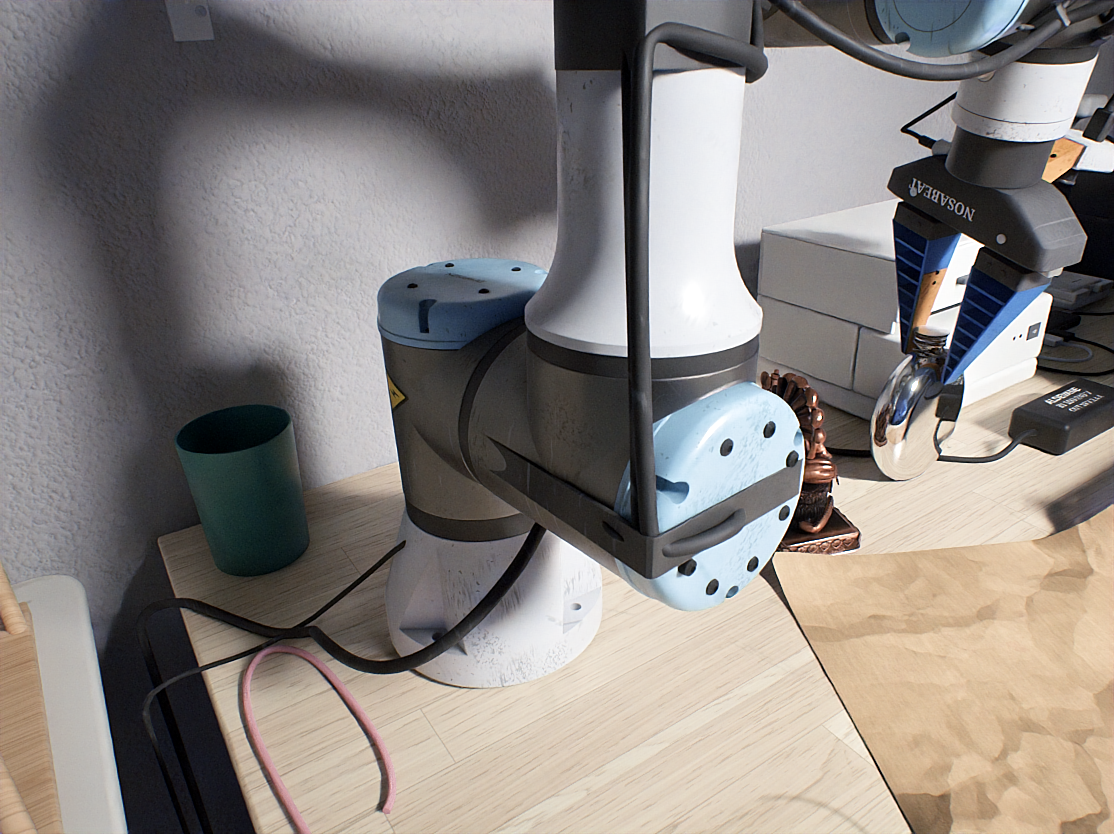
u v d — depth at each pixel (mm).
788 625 464
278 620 487
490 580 411
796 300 716
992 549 518
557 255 291
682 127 250
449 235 634
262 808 368
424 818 359
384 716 414
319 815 363
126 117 490
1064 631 448
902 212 544
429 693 428
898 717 398
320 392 620
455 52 587
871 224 721
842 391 701
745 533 302
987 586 486
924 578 495
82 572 568
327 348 611
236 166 533
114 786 385
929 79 316
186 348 555
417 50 571
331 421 633
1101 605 466
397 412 398
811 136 815
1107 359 792
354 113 562
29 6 447
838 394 704
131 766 640
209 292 550
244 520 507
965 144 467
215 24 499
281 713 419
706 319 271
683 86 245
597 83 250
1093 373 757
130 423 551
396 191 598
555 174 667
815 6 405
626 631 465
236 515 504
